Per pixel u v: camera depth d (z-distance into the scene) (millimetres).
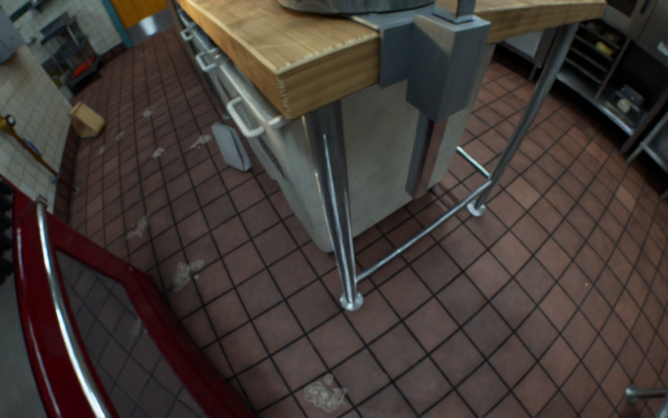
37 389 201
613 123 1347
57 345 294
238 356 877
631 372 642
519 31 248
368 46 171
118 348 468
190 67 2032
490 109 1425
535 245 988
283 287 1001
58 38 2005
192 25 720
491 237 1028
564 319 820
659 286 782
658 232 916
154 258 1103
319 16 192
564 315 827
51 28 1626
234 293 1001
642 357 656
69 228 622
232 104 559
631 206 1017
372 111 506
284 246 1087
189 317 958
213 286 1020
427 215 1105
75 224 1262
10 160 862
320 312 944
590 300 834
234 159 1262
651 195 1033
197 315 962
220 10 241
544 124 1347
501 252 992
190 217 1200
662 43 620
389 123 567
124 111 1827
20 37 932
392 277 988
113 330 504
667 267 815
